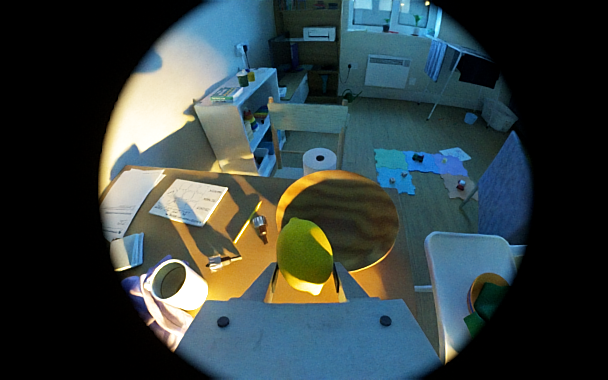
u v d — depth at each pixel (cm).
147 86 75.5
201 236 48.4
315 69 249.4
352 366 6.9
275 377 6.3
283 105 84.9
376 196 48.6
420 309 96.9
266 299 13.5
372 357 7.3
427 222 135.5
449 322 33.0
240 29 143.8
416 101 282.1
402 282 40.2
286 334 8.5
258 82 129.4
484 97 244.2
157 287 32.2
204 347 7.2
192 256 44.6
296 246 16.1
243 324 8.8
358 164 180.3
